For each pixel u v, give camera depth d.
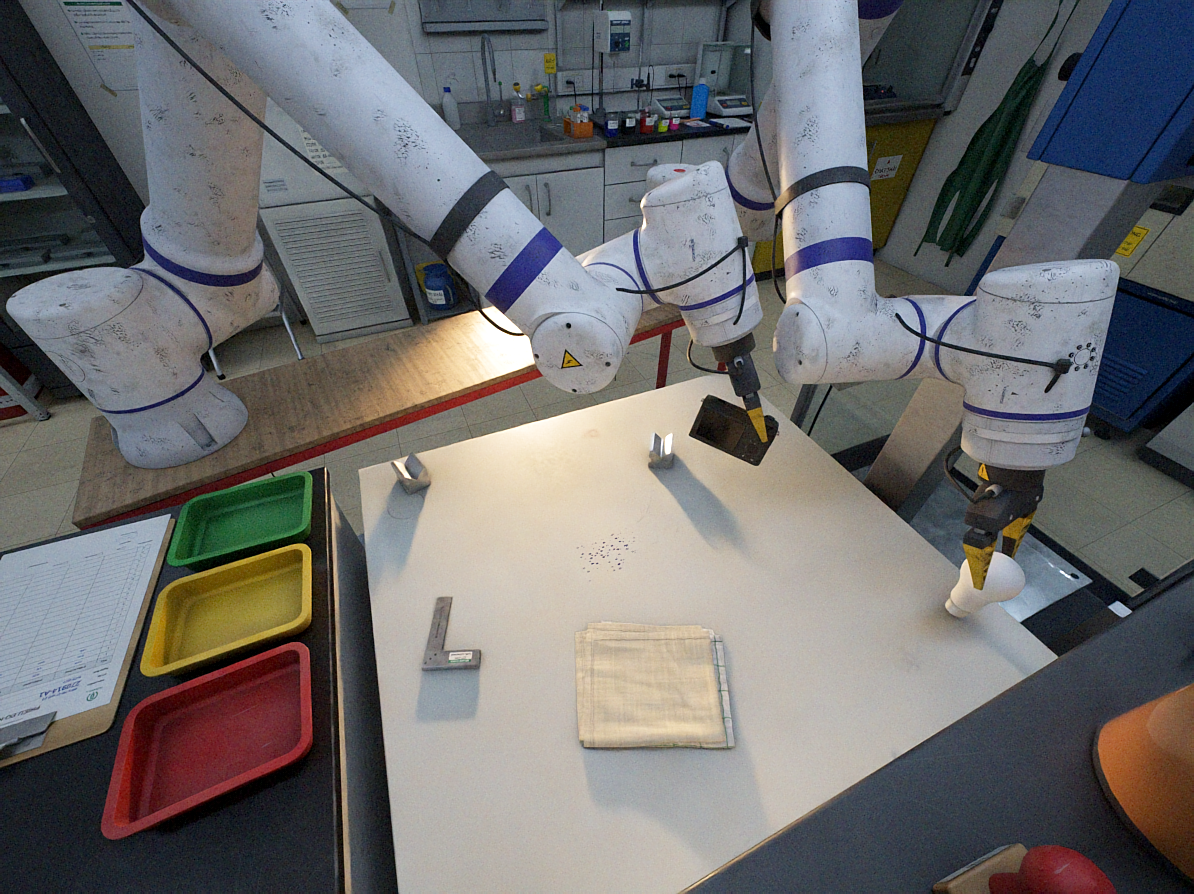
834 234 0.540
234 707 0.536
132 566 0.671
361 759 0.590
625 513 0.765
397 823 0.479
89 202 1.830
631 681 0.569
